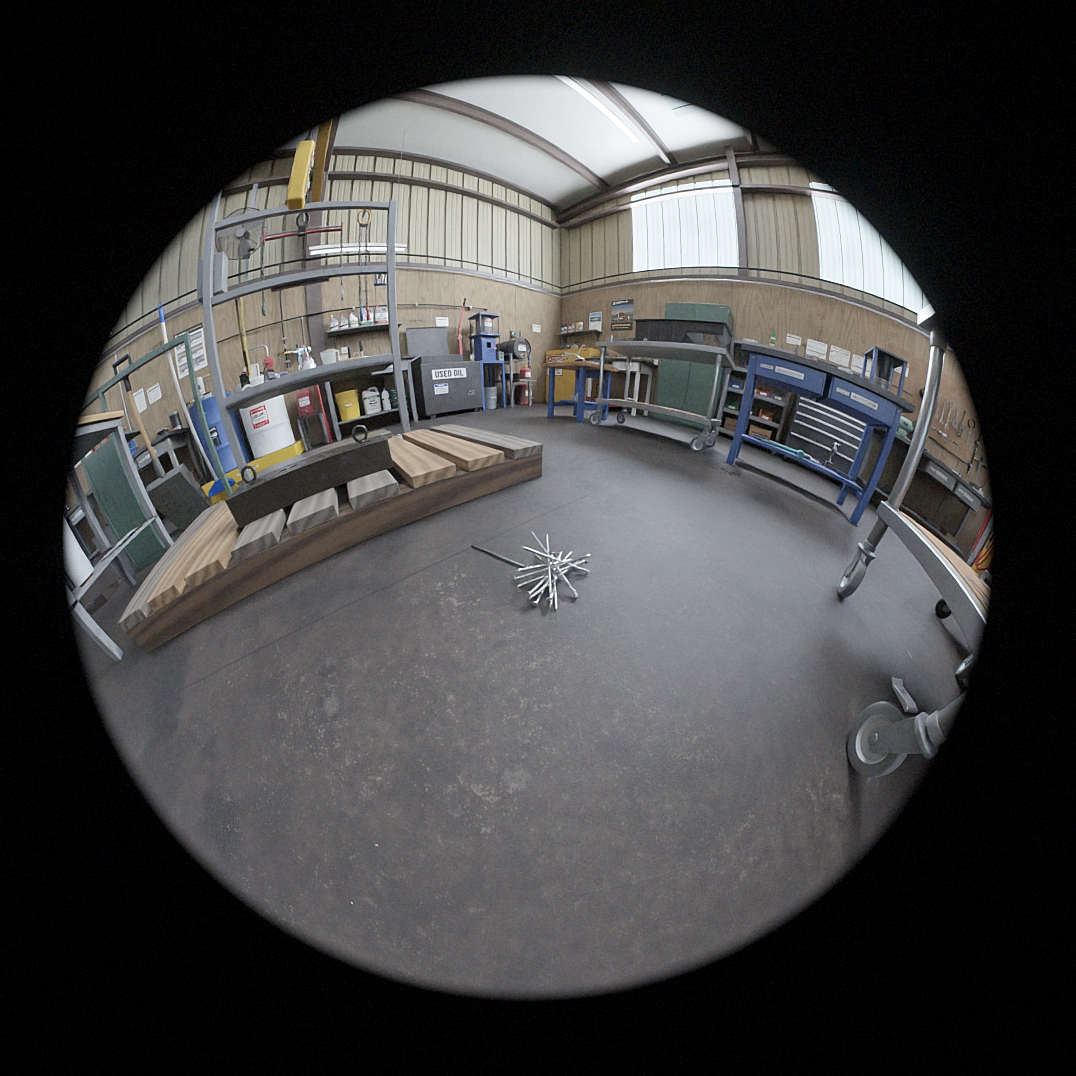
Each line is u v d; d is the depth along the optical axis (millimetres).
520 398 4058
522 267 2943
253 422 1437
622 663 332
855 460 764
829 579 415
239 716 172
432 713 268
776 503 852
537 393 4517
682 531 635
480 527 652
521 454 839
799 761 132
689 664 315
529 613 420
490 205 1824
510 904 74
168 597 197
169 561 271
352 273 697
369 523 588
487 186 1511
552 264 3185
